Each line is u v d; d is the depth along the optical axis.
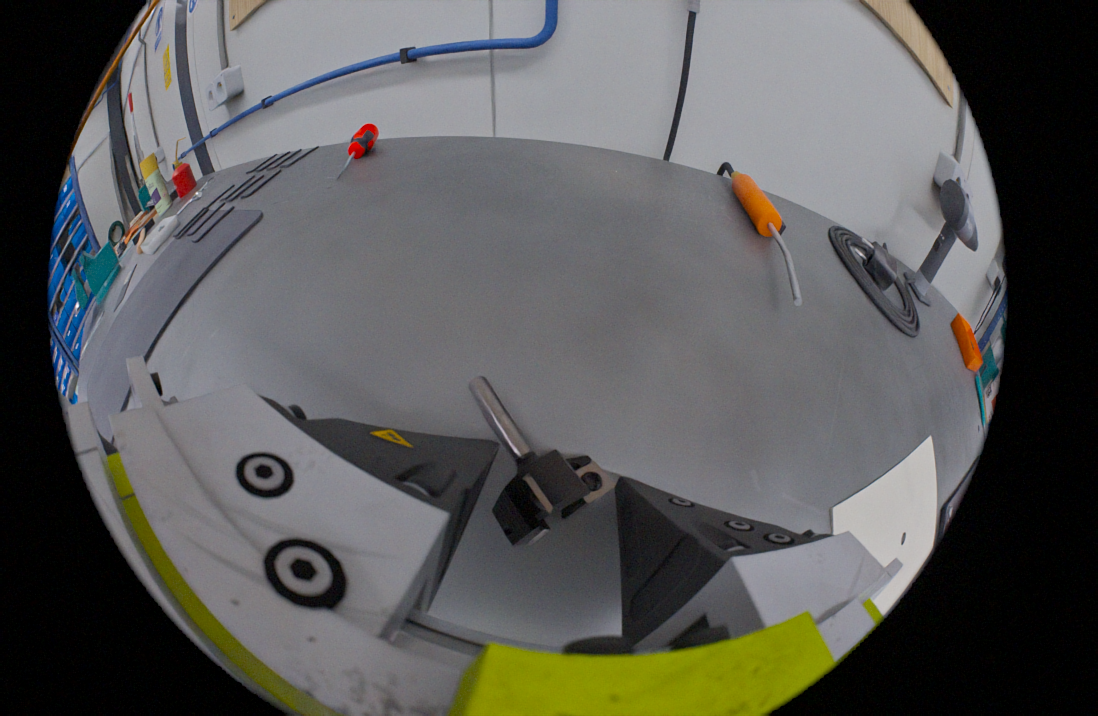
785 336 0.135
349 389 0.116
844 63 0.136
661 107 0.303
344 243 0.192
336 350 0.130
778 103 0.234
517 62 0.308
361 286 0.161
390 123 0.405
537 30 0.271
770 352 0.129
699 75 0.256
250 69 0.322
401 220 0.210
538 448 0.103
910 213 0.189
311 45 0.300
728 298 0.157
